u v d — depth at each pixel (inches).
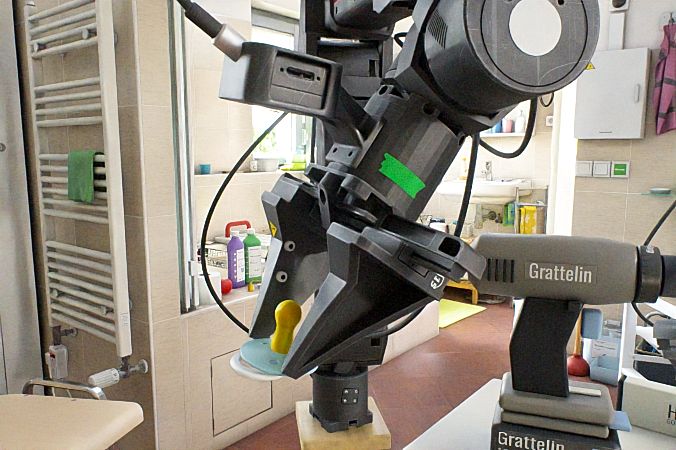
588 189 110.87
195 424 75.39
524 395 20.67
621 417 20.56
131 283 69.94
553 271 19.56
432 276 10.09
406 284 11.14
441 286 10.27
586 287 19.32
